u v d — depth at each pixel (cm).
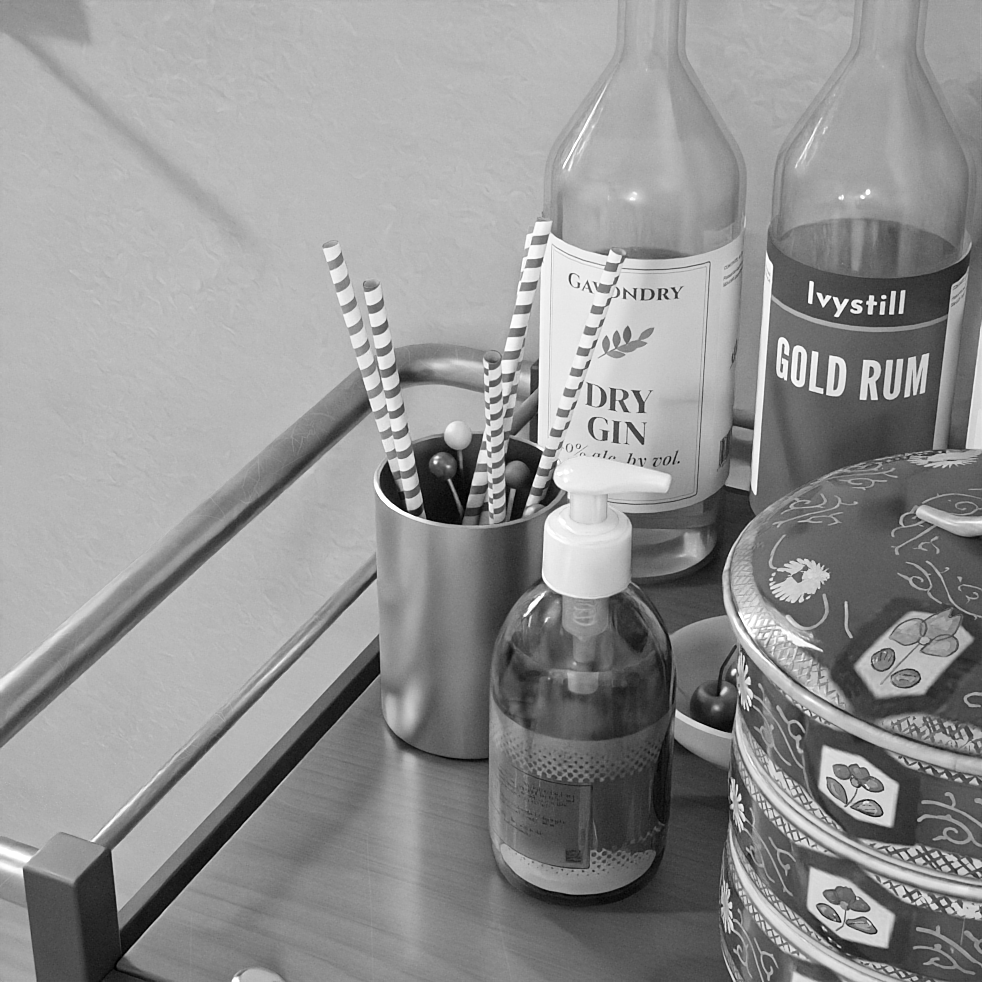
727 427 97.3
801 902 70.2
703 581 99.2
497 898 81.4
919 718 64.2
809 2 96.9
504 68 104.8
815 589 68.5
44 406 127.2
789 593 68.7
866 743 65.7
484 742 87.7
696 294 92.1
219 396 121.3
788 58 98.5
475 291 111.1
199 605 129.1
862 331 88.7
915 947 67.9
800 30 97.7
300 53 109.2
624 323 92.3
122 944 80.5
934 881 66.6
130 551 129.5
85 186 118.7
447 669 86.0
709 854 83.6
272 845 83.9
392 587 85.8
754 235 103.1
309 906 81.0
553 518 76.3
